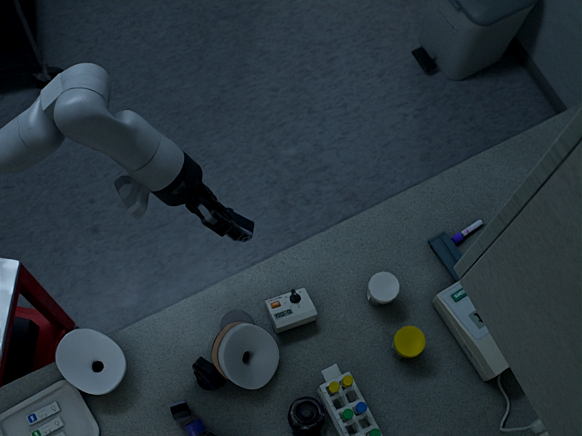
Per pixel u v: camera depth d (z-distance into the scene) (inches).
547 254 28.37
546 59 105.03
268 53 109.01
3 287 66.44
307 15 111.75
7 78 105.76
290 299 58.29
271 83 107.24
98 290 95.42
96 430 54.91
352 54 109.66
